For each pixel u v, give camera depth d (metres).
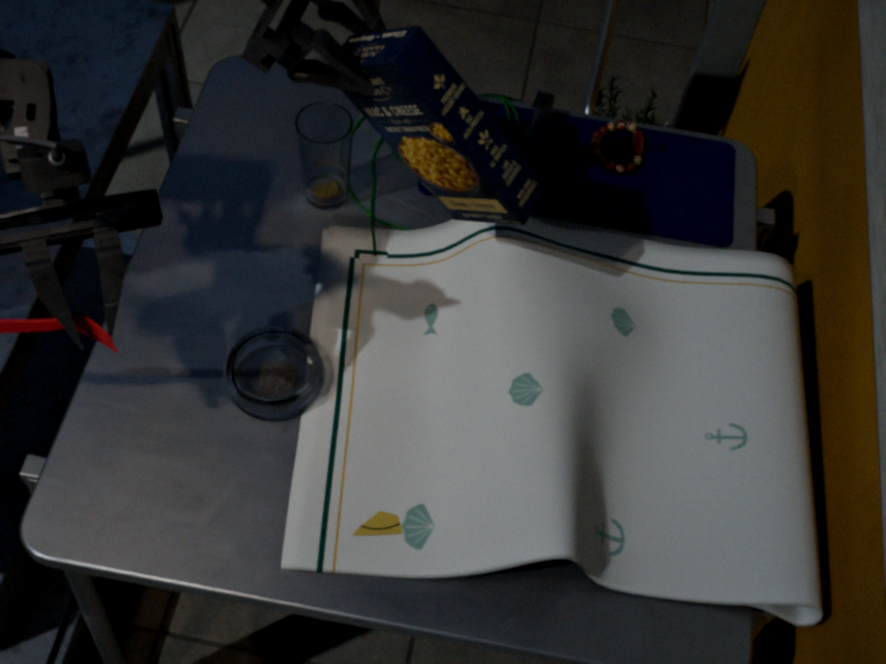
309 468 1.051
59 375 1.660
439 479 1.048
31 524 1.010
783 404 1.101
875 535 0.953
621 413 1.094
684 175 1.304
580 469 1.015
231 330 1.142
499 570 1.015
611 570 1.011
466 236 1.179
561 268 1.142
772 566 1.009
